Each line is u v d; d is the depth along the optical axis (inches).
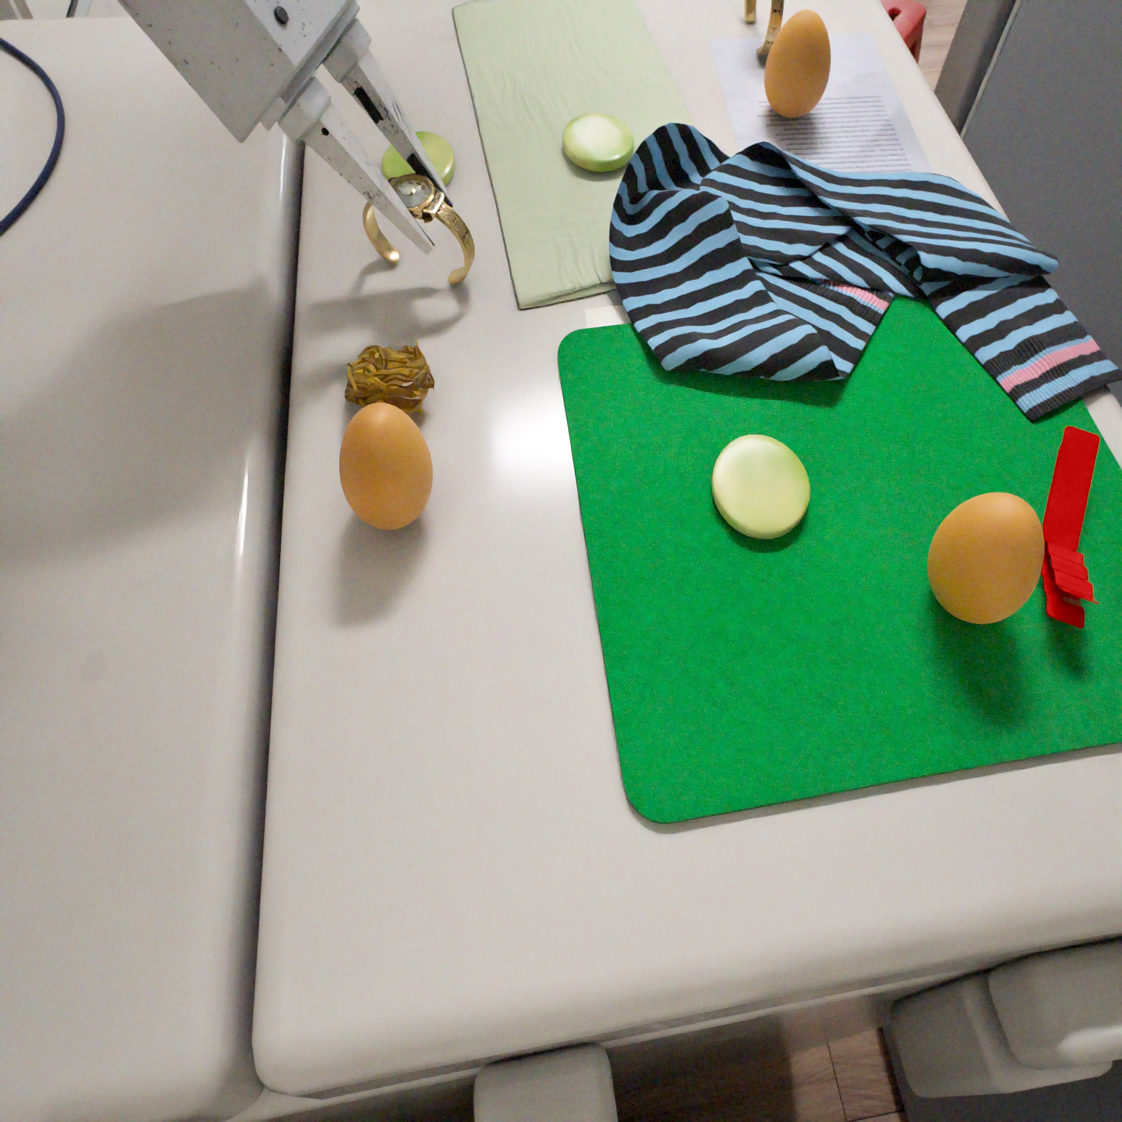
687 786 12.10
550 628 13.51
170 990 10.84
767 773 12.20
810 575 13.89
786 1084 42.40
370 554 14.19
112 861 11.64
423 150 16.39
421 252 18.02
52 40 21.99
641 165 17.79
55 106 20.55
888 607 13.60
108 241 18.11
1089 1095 26.77
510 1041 10.86
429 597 13.78
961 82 28.23
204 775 12.26
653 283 17.25
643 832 11.90
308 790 12.16
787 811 12.06
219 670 13.13
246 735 12.92
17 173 19.23
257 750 13.14
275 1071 10.53
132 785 12.17
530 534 14.42
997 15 26.25
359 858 11.68
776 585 13.79
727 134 20.26
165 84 21.09
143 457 15.18
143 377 16.16
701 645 13.24
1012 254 17.16
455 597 13.79
